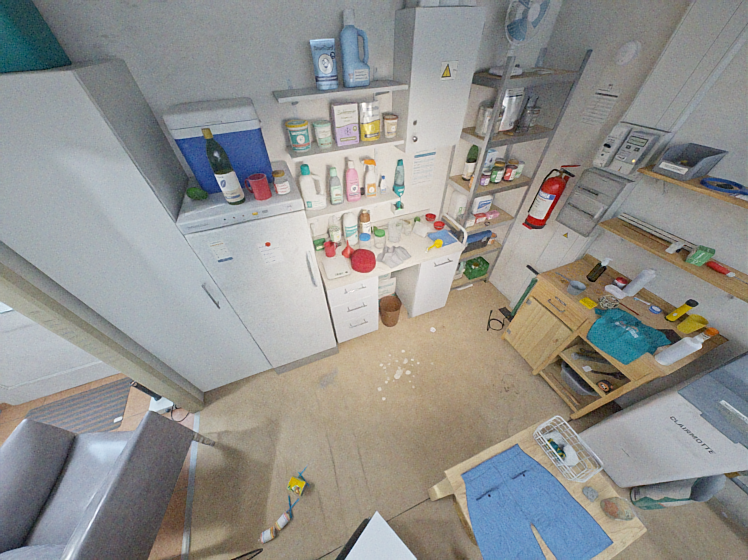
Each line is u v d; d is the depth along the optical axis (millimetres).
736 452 1039
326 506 1571
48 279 1104
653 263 1507
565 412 1904
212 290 1410
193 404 1906
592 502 1001
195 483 1673
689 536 1429
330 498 1597
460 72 1407
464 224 2088
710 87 1142
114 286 1196
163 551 1455
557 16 1605
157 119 1253
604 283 1681
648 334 1380
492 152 1981
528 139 1743
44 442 1320
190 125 1042
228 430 1891
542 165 1961
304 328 1846
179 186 1286
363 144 1495
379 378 2136
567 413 1899
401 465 1706
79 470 1332
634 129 1367
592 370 1698
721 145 1164
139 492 1205
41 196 891
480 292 2783
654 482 1379
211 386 2004
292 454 1771
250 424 1916
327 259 1875
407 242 2021
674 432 1221
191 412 1969
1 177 824
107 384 2169
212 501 1605
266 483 1661
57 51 847
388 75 1486
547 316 1805
